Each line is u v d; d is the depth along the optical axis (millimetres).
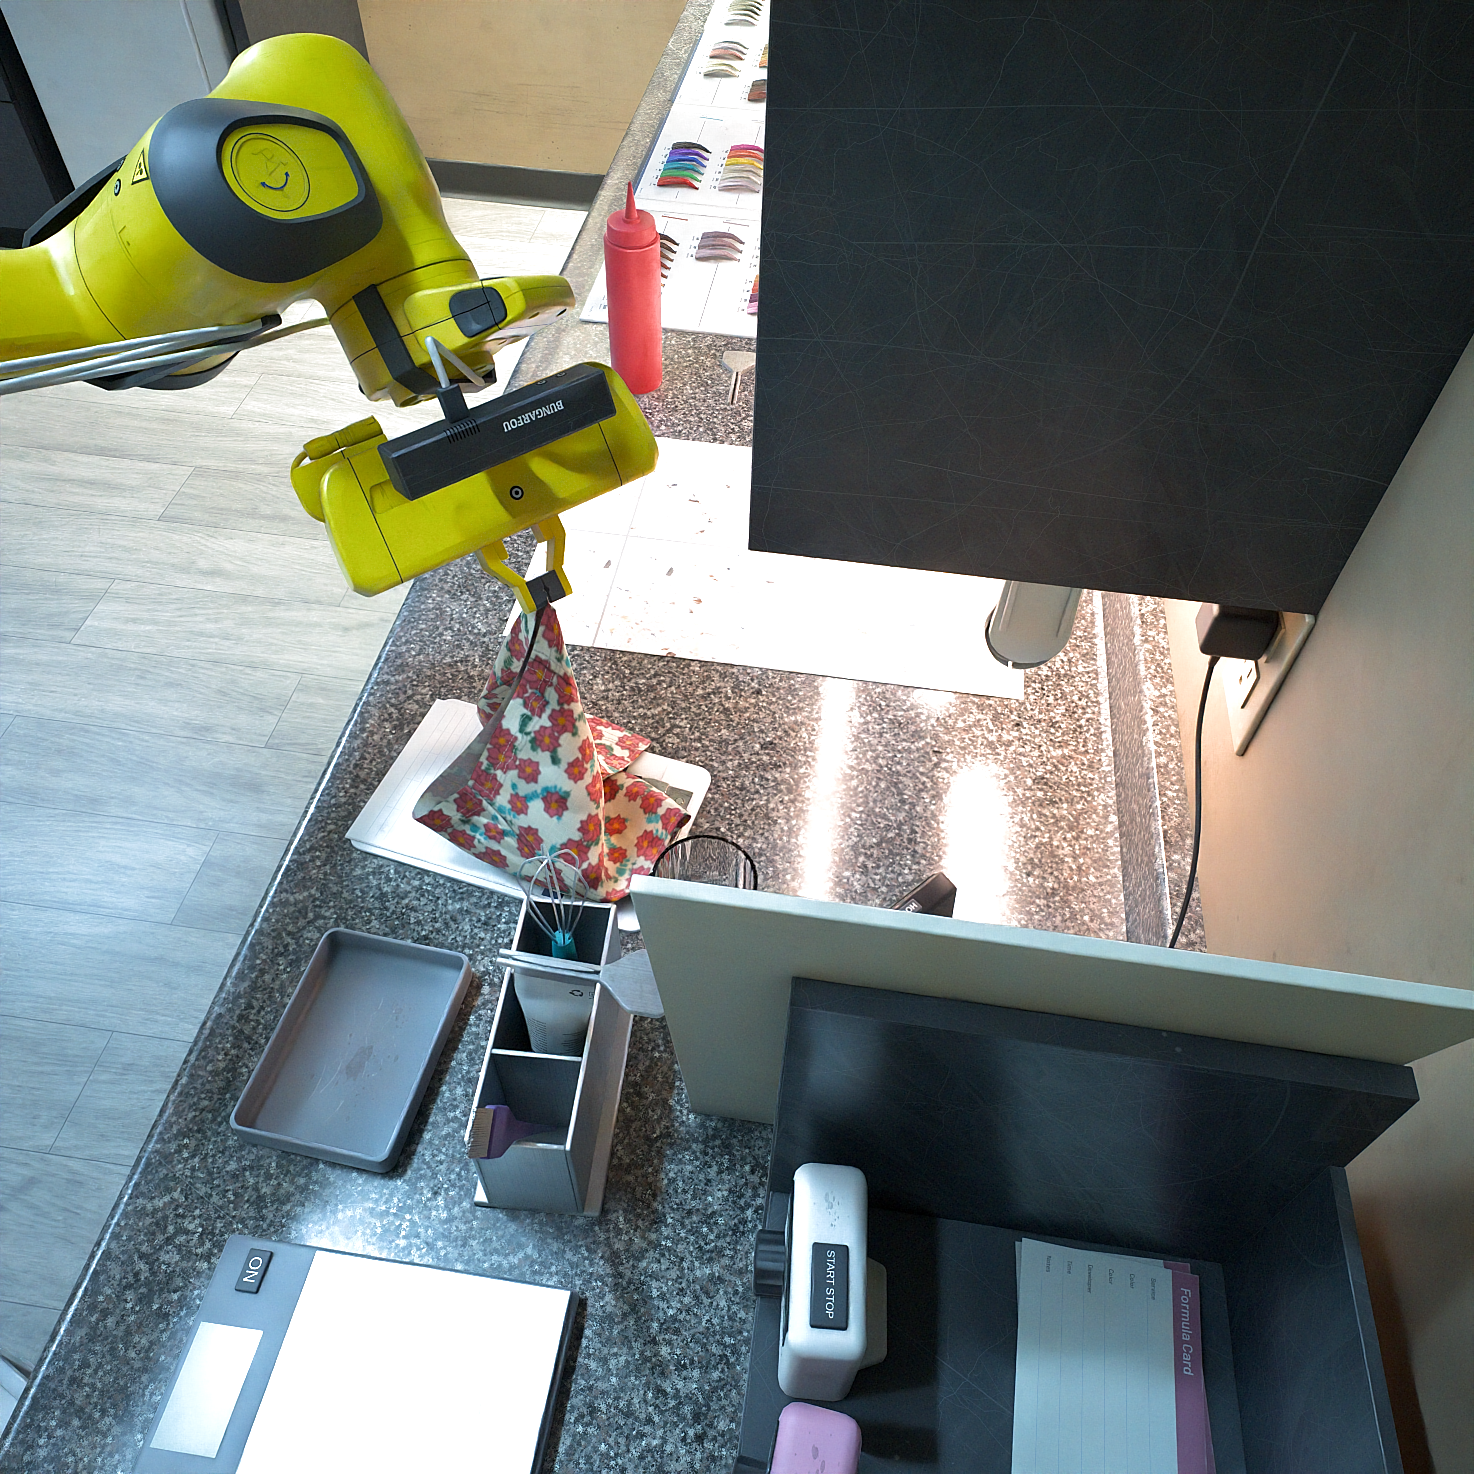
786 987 435
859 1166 510
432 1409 613
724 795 897
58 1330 652
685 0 2932
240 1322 641
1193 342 529
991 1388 498
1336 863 573
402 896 833
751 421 1203
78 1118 1656
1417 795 505
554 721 754
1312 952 588
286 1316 644
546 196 3353
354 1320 639
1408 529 544
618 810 868
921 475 604
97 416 2689
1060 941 353
